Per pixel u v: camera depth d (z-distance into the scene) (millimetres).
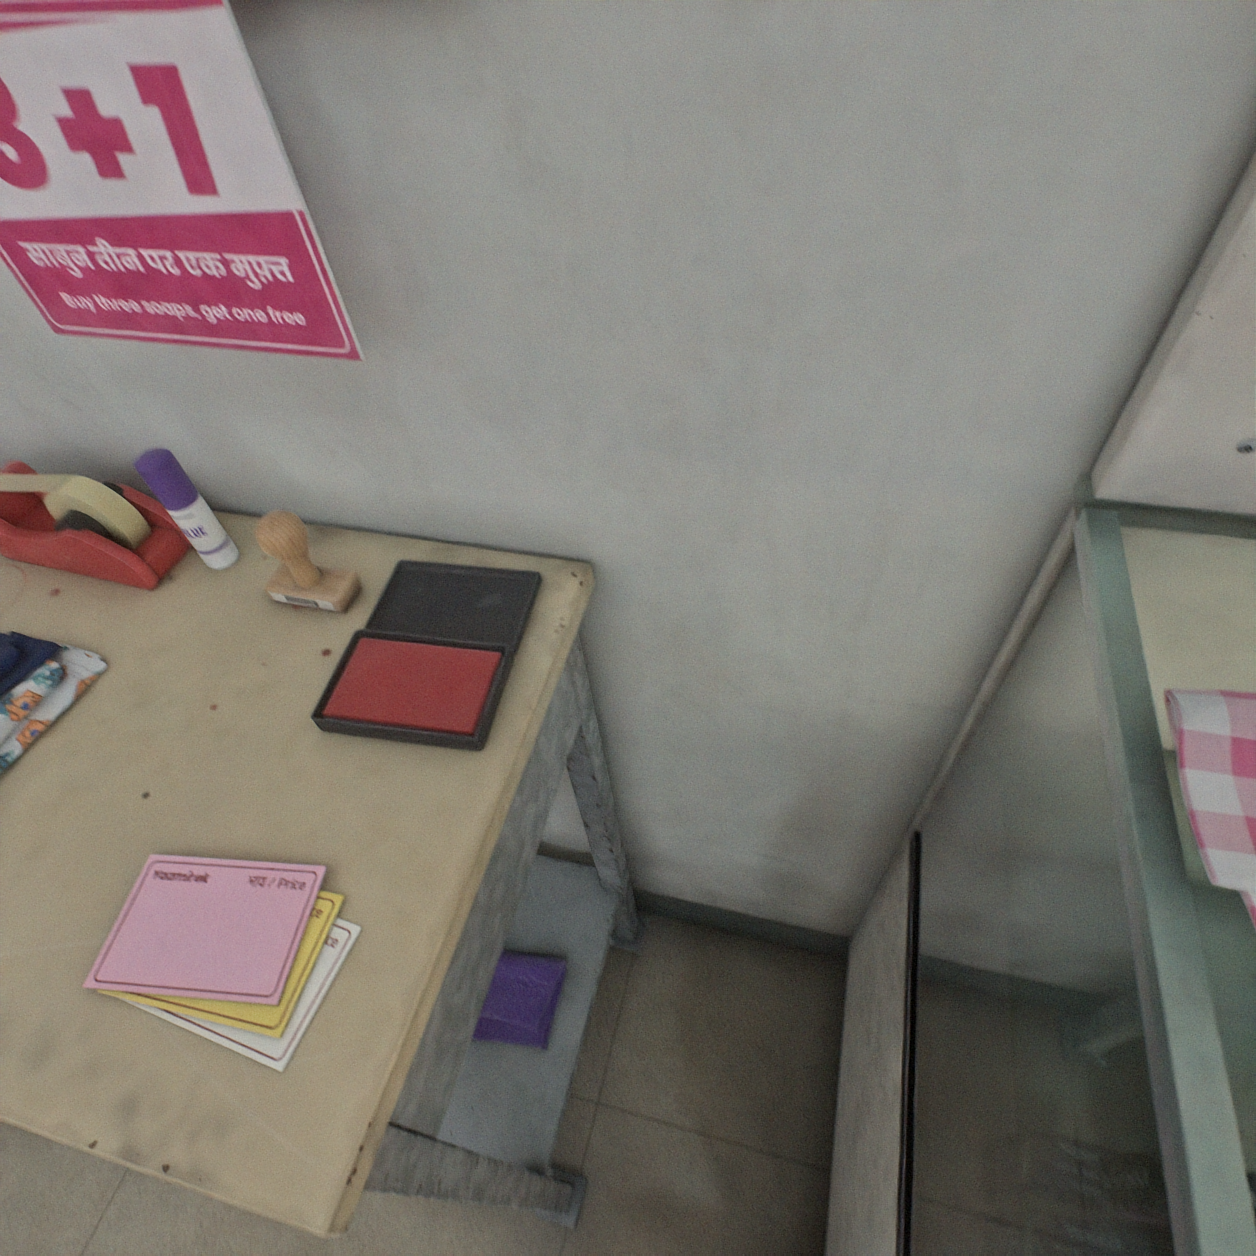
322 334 387
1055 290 336
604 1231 936
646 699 689
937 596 498
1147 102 278
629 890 1022
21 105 331
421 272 408
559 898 980
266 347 403
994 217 320
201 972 380
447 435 496
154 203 352
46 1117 349
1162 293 326
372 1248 942
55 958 395
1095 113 285
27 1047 368
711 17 291
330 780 450
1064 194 307
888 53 286
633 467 477
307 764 458
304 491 579
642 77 312
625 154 337
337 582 530
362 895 405
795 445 434
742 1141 984
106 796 454
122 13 292
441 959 389
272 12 328
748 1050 1050
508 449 492
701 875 997
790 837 839
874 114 302
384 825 429
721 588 546
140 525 555
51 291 411
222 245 361
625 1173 972
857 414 408
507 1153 811
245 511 618
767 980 1104
